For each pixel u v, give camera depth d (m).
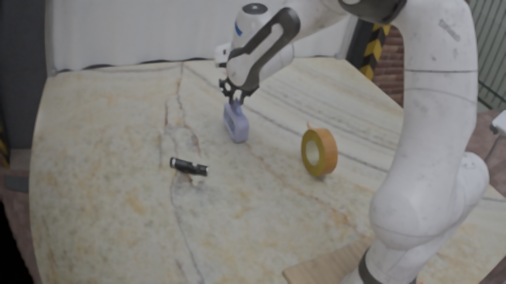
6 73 0.689
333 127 1.242
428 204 0.413
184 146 0.874
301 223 0.806
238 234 0.701
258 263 0.651
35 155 0.470
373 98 1.553
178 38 1.214
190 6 1.181
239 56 0.684
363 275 0.566
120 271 0.440
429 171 0.428
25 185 0.816
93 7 0.863
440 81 0.433
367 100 1.516
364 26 2.483
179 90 1.092
